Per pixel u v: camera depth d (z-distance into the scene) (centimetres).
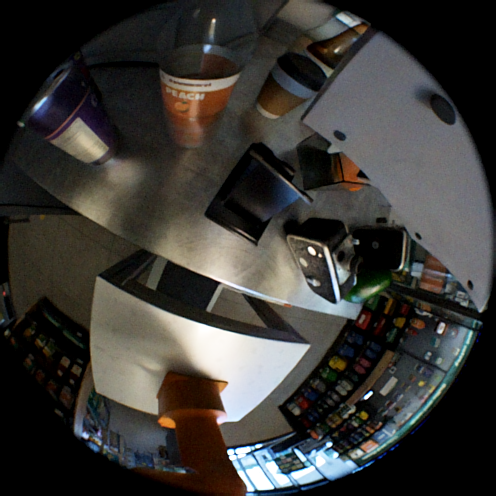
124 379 17.4
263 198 15.6
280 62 8.4
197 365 21.8
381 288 18.0
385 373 95.1
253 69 16.5
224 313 113.6
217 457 6.1
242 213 18.4
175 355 20.4
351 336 153.5
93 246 77.6
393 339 106.5
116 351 16.9
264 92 13.8
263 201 15.9
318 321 150.6
